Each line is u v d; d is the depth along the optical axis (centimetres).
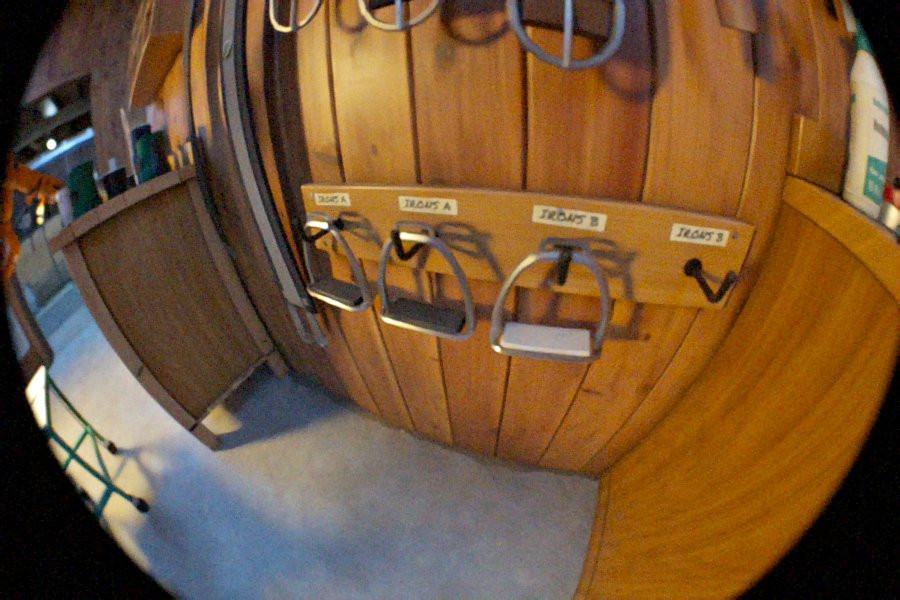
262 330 79.2
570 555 31.1
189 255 53.6
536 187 27.6
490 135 26.9
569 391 39.2
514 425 49.9
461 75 25.0
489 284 35.3
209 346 58.8
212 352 59.5
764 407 11.9
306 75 31.1
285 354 86.4
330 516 42.7
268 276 61.6
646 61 17.8
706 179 19.7
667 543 12.5
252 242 57.3
